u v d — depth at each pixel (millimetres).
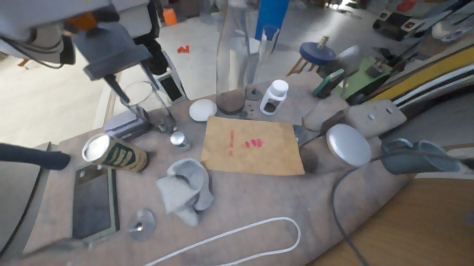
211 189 264
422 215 167
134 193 258
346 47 2419
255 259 204
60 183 262
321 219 232
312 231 222
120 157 210
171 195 224
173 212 235
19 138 1309
